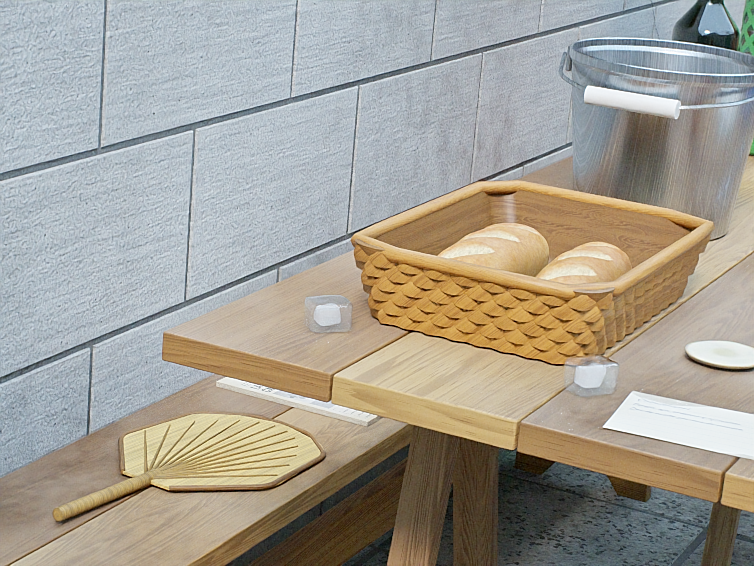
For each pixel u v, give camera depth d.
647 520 3.031
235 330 1.433
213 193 2.253
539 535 2.937
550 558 2.858
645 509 3.074
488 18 2.903
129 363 2.160
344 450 2.004
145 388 2.203
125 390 2.164
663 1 3.681
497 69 2.976
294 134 2.408
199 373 2.312
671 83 1.740
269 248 2.409
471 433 1.313
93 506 1.789
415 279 1.439
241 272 2.355
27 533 1.736
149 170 2.114
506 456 3.248
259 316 1.472
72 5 1.918
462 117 2.888
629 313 1.472
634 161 1.779
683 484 1.247
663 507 3.089
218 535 1.767
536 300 1.394
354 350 1.410
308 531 2.224
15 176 1.896
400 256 1.432
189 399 2.114
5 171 1.874
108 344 2.111
